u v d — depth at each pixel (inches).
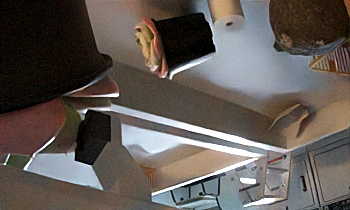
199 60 29.48
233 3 27.57
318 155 160.38
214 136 49.98
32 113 6.22
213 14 27.92
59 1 6.72
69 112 7.21
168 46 28.07
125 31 31.23
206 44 28.67
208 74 39.80
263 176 136.23
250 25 32.90
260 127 51.72
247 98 46.57
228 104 46.46
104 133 6.79
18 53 6.22
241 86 43.39
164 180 67.81
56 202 5.04
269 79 42.80
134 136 52.38
